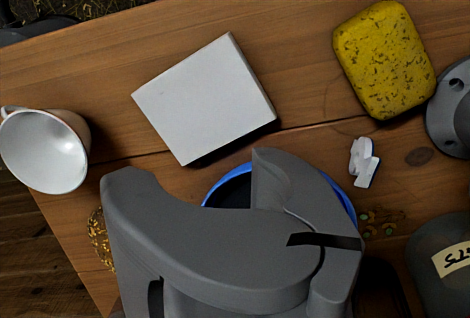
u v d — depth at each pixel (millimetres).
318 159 410
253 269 117
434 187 410
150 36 365
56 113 360
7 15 1024
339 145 399
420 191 415
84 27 368
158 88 364
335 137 395
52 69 393
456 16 326
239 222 138
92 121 418
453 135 357
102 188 174
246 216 141
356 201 430
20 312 745
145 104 373
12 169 384
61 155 424
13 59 392
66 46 379
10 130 372
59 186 396
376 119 381
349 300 120
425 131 381
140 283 145
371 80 328
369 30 308
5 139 373
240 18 348
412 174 406
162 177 444
